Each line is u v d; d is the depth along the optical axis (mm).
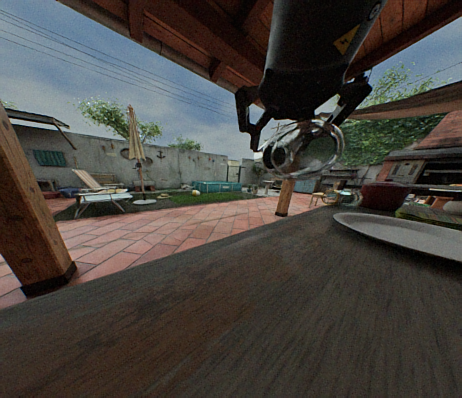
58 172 3327
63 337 81
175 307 101
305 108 141
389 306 109
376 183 467
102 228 1516
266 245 197
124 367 69
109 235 1364
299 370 71
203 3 740
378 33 1084
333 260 168
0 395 59
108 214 1966
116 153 3858
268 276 136
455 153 2624
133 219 1834
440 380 70
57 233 769
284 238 222
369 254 185
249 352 77
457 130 2740
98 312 95
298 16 83
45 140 3058
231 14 898
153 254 1084
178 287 119
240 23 893
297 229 262
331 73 116
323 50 92
